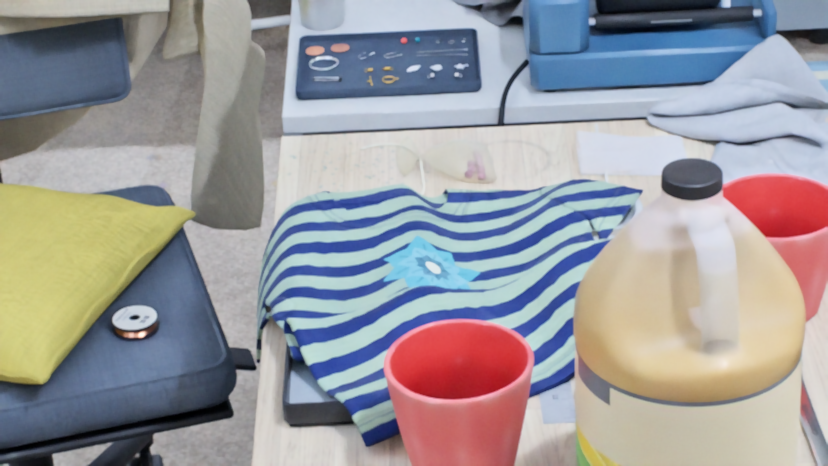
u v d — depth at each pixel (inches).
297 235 72.75
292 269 70.93
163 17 106.13
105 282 92.20
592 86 83.09
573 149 79.48
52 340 88.32
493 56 86.48
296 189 77.76
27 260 92.57
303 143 80.78
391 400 64.31
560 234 72.69
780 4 149.92
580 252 70.28
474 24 89.14
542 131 80.80
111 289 92.51
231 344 123.23
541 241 72.86
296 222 73.55
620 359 54.92
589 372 56.19
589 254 70.18
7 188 98.69
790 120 76.89
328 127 83.01
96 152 144.00
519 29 88.54
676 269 55.06
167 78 153.17
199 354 90.50
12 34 97.98
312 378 66.76
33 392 88.67
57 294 90.37
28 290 90.50
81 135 146.19
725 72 82.04
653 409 55.02
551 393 66.01
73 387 88.96
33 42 98.35
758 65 81.81
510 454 61.77
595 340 55.35
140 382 89.33
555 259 70.31
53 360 87.69
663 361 54.65
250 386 119.51
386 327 67.55
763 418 55.52
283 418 65.54
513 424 60.97
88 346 90.90
